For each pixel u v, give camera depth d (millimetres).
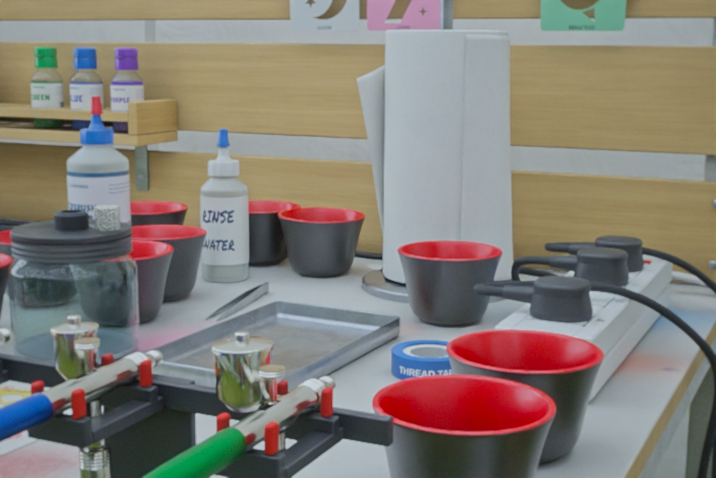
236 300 946
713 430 803
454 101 942
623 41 1237
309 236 1040
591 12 1037
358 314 867
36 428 451
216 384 449
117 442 514
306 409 442
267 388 448
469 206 960
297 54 1177
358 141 1398
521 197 1095
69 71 1310
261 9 1187
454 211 958
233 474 412
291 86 1186
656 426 664
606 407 687
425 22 1088
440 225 961
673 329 878
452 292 862
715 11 990
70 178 985
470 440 472
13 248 758
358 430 451
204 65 1229
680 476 1287
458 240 964
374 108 1001
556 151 1289
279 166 1208
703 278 926
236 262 1034
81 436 441
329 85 1166
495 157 960
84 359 464
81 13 1290
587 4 1038
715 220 1018
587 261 827
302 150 1434
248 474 409
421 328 876
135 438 509
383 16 1106
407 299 961
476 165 955
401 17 1120
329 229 1035
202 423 653
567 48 1052
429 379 550
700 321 904
